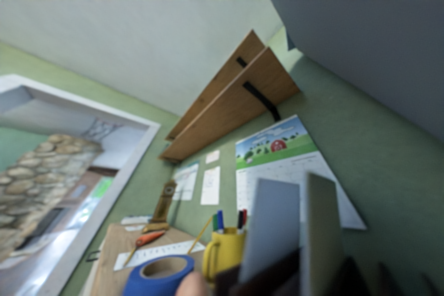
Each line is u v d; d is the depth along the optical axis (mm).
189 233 501
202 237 430
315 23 213
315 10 187
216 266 199
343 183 216
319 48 269
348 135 242
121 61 950
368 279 156
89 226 677
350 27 148
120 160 3443
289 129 351
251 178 374
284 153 327
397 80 140
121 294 180
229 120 538
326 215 133
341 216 194
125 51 885
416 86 124
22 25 753
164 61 949
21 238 1643
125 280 212
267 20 732
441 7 73
